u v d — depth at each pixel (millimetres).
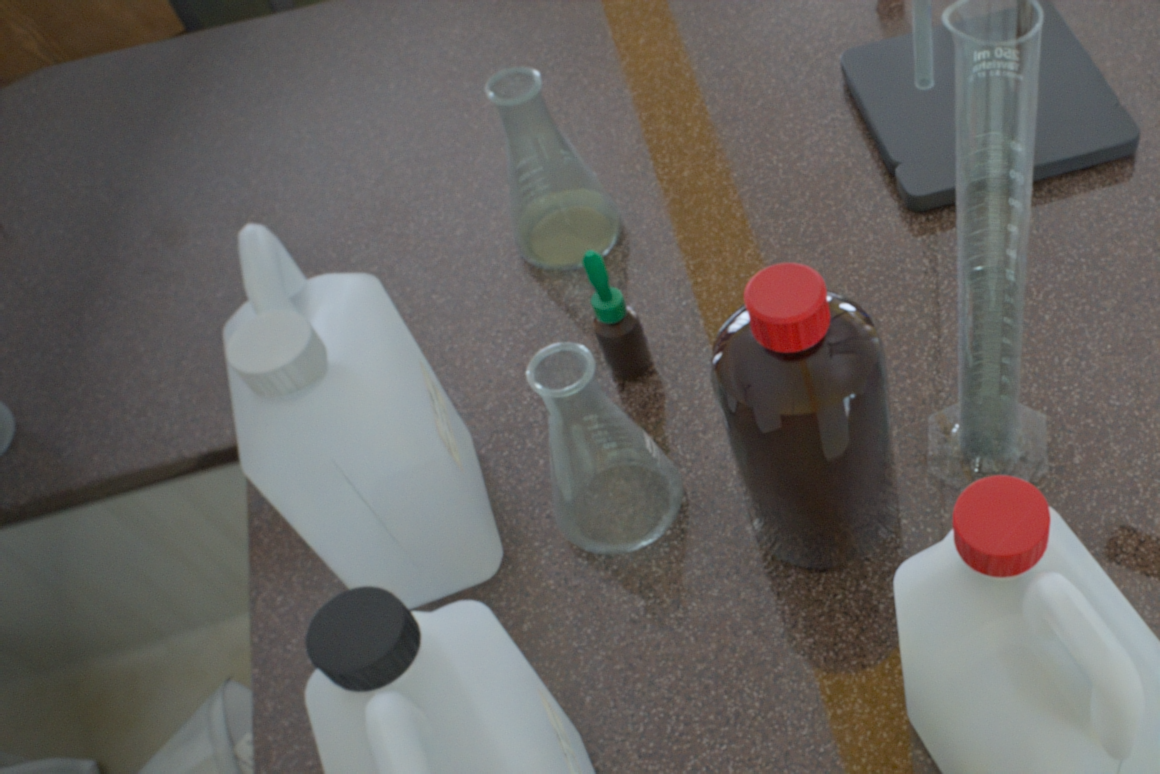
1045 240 910
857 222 932
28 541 862
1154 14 1056
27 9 1902
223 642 1001
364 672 490
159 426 856
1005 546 503
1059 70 986
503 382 861
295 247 950
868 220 933
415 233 952
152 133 1039
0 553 862
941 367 847
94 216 984
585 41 1078
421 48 1086
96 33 1855
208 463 851
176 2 1798
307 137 1025
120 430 856
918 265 903
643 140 999
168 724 966
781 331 607
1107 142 935
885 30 1064
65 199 997
